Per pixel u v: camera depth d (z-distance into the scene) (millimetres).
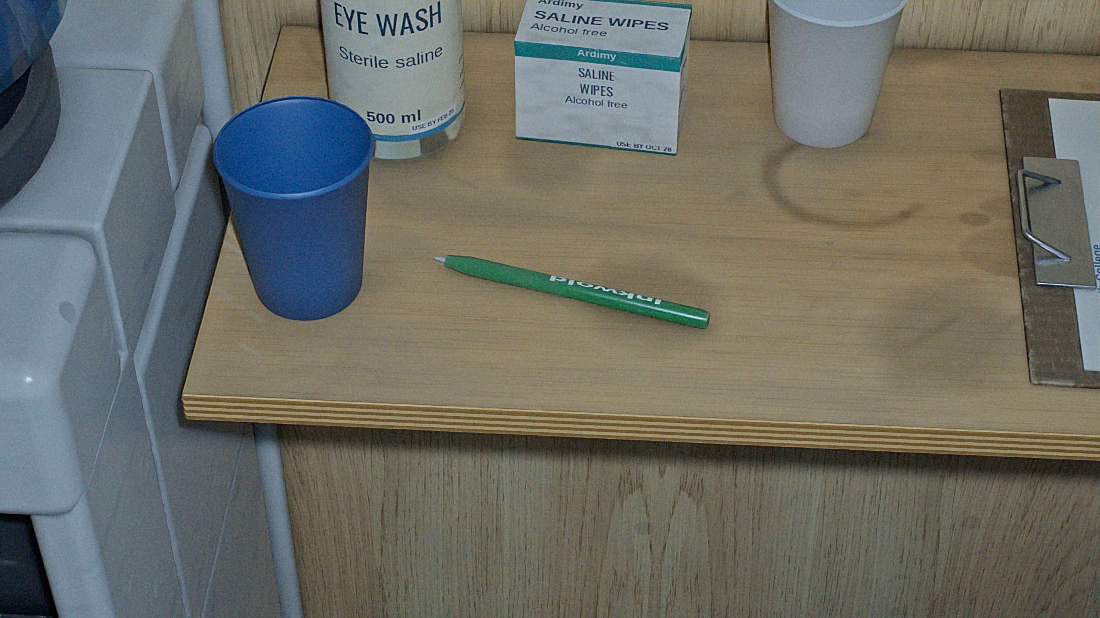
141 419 1039
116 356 983
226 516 1269
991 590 1478
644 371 957
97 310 945
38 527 948
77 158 980
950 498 1411
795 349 967
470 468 1422
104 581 982
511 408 940
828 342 971
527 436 1395
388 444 1410
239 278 1005
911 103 1106
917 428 931
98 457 959
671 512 1440
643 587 1501
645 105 1054
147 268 1038
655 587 1501
